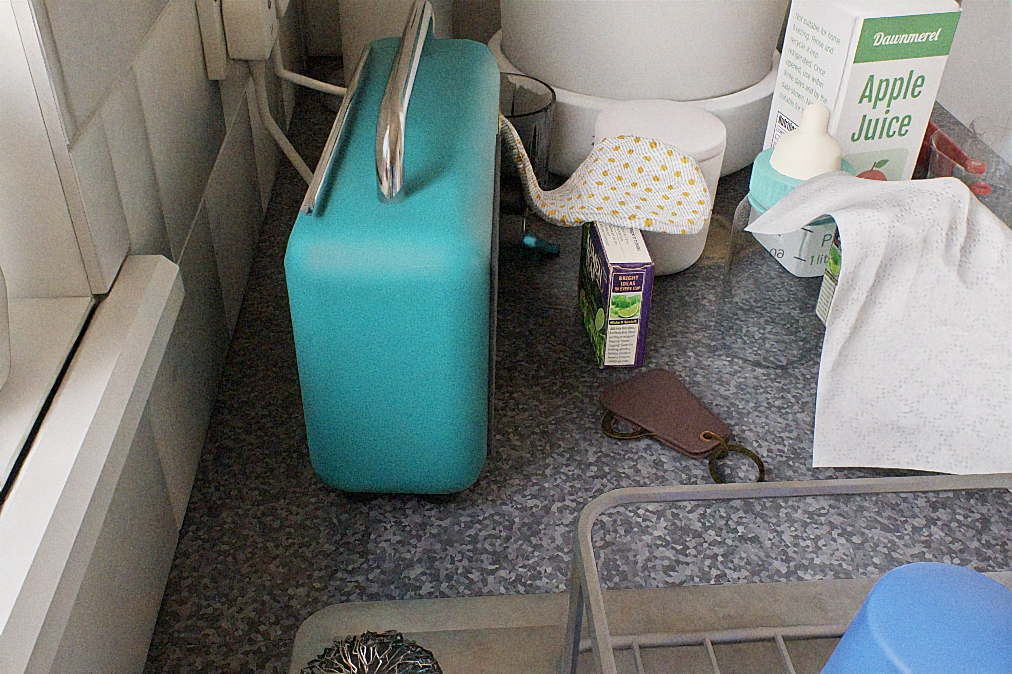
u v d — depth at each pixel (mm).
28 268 343
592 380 547
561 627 406
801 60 596
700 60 682
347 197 395
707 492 336
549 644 399
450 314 382
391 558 436
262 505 461
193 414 469
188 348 462
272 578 425
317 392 408
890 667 279
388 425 416
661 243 614
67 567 259
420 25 473
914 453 460
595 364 560
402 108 391
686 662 395
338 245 371
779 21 717
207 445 495
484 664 390
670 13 655
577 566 323
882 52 554
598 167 571
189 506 460
